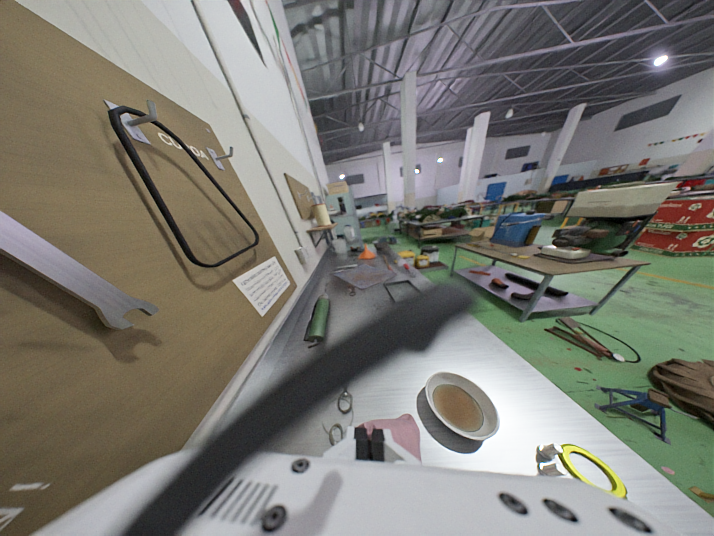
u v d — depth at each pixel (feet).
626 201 2.978
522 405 0.998
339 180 56.996
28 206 0.514
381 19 15.840
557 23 17.585
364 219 27.135
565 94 32.425
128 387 0.633
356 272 3.619
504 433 0.894
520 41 21.165
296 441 0.991
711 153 22.797
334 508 0.172
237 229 1.422
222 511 0.167
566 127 36.300
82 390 0.536
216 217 1.227
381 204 62.402
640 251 7.193
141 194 0.806
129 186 0.767
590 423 0.883
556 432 0.870
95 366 0.571
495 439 0.878
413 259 8.671
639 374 2.905
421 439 0.919
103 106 0.739
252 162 2.028
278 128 3.331
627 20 19.556
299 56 17.790
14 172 0.504
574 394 2.769
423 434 0.938
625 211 3.021
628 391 2.457
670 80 30.985
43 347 0.489
